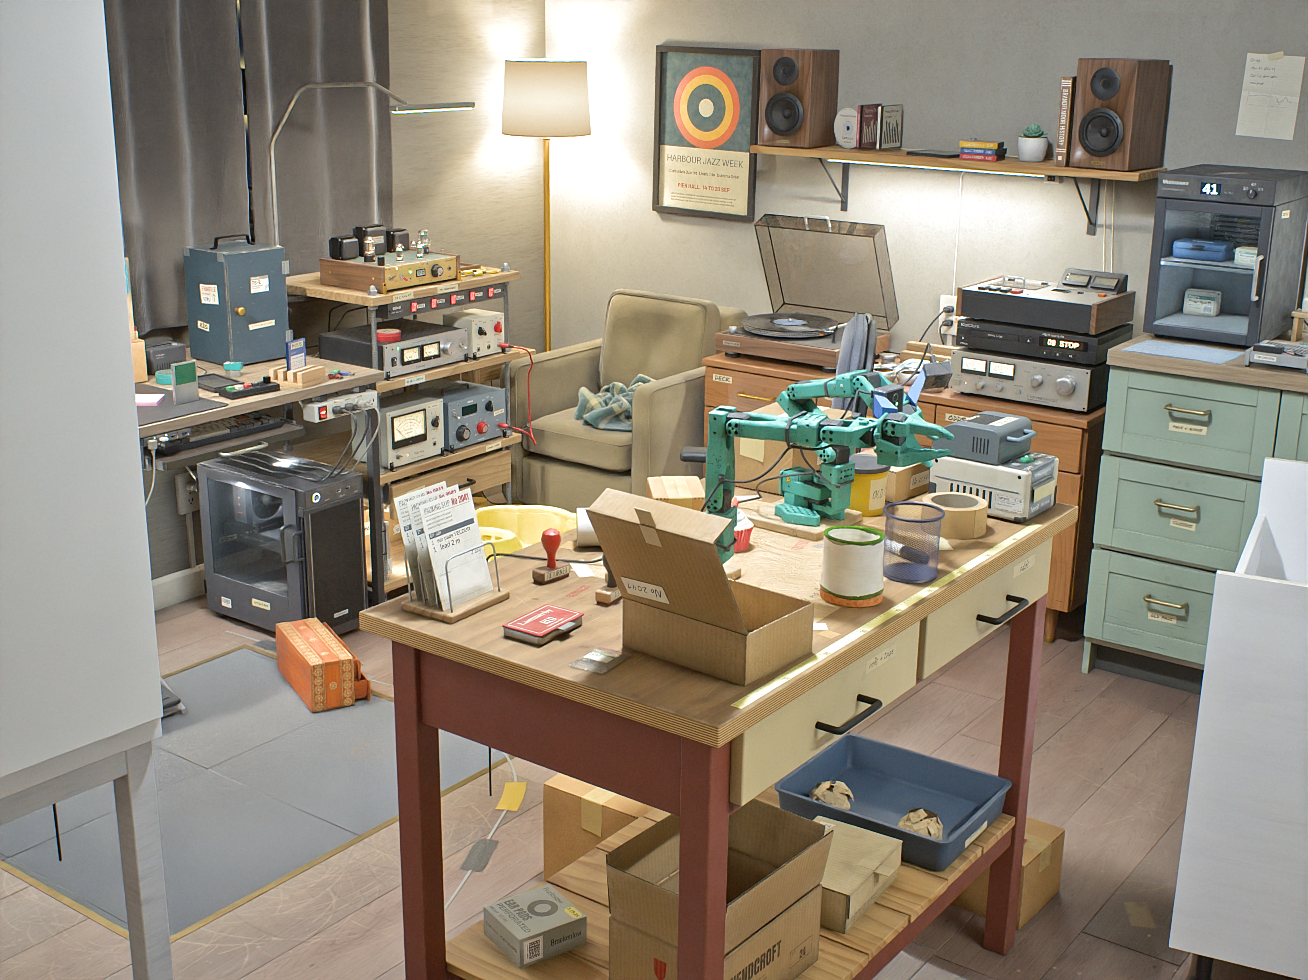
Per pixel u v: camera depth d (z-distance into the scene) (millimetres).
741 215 5069
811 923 2316
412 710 2180
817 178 4894
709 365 4738
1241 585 2525
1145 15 4188
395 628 2115
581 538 2400
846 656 2053
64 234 1767
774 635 1959
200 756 3608
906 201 4731
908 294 4799
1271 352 3646
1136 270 4362
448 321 4603
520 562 2357
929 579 2298
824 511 2504
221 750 3639
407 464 4451
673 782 1934
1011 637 2721
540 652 2025
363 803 3406
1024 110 4448
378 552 4299
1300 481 3195
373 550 4300
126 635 1936
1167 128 4222
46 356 1779
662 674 1963
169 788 3459
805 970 2333
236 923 2948
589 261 5507
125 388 1868
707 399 4771
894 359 4642
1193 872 2686
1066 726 3829
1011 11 4404
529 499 5023
